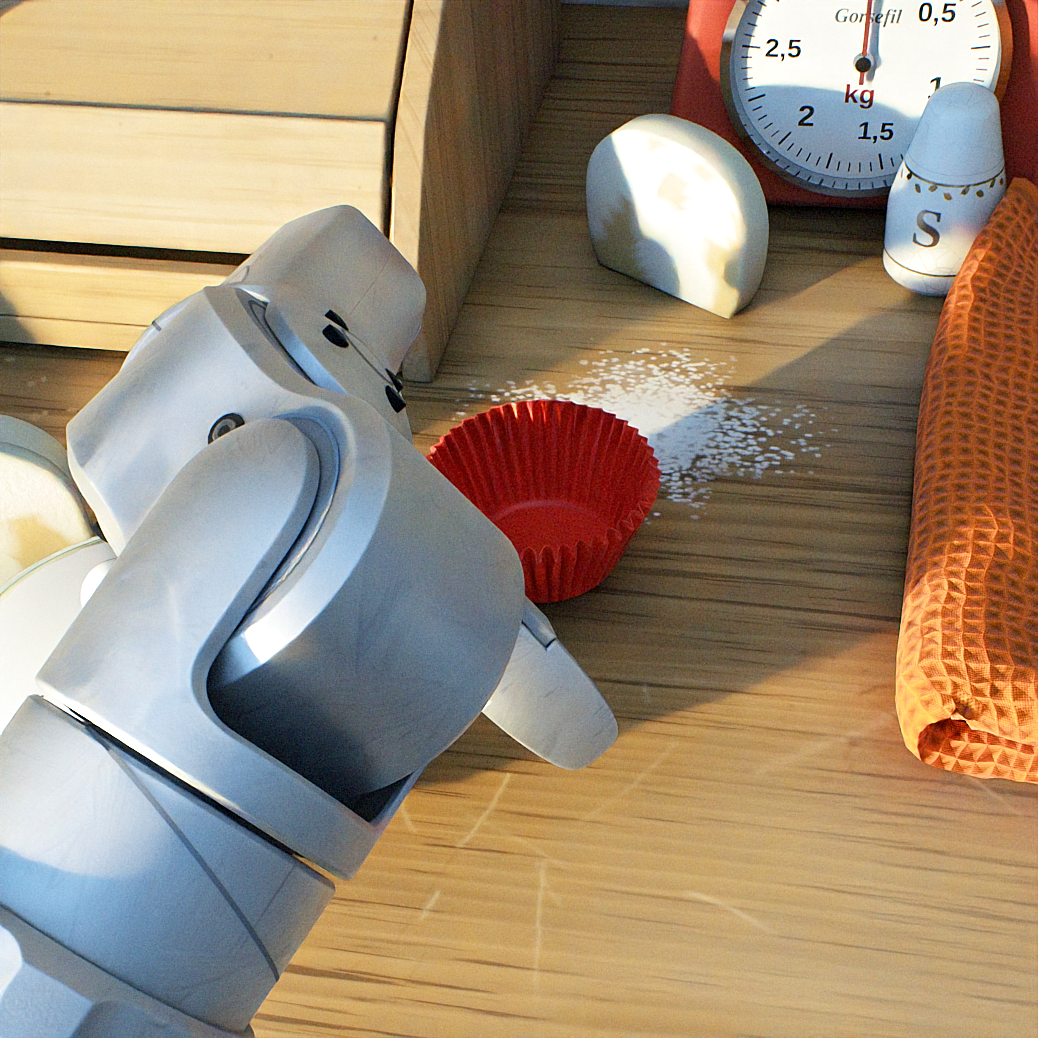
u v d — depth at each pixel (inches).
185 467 9.88
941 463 19.59
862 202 24.84
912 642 17.81
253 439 9.62
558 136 27.30
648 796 18.02
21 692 15.72
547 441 20.68
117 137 21.92
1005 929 16.64
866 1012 16.10
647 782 18.15
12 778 9.24
